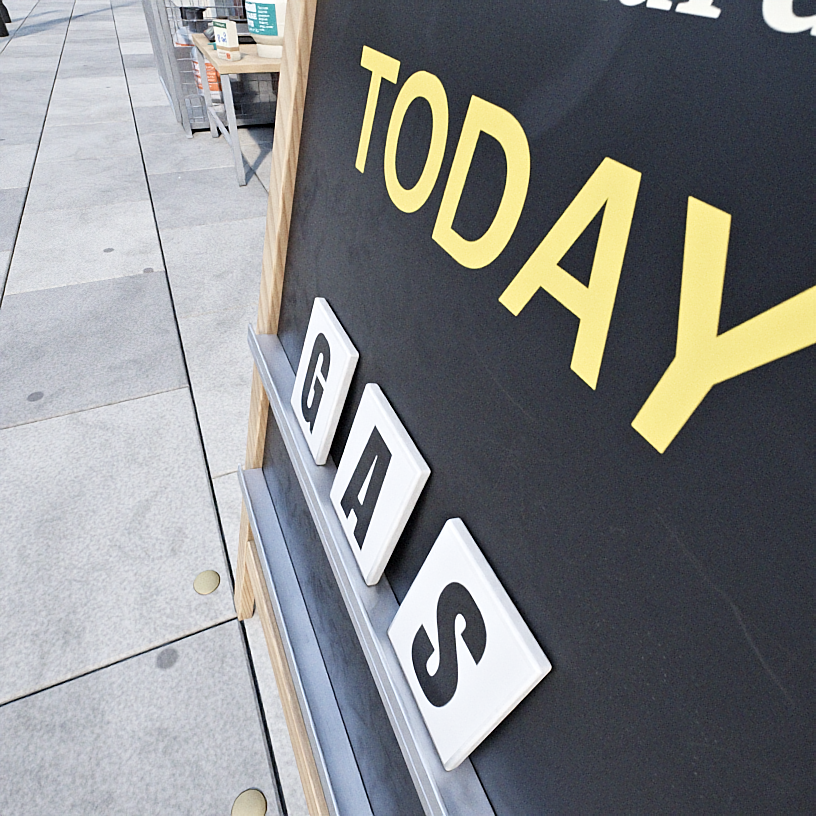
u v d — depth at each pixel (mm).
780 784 118
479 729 209
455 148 212
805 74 104
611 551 157
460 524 226
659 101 132
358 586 297
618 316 149
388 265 274
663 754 146
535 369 181
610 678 161
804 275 107
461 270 215
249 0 1853
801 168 106
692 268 128
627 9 138
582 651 171
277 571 492
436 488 248
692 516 133
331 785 357
